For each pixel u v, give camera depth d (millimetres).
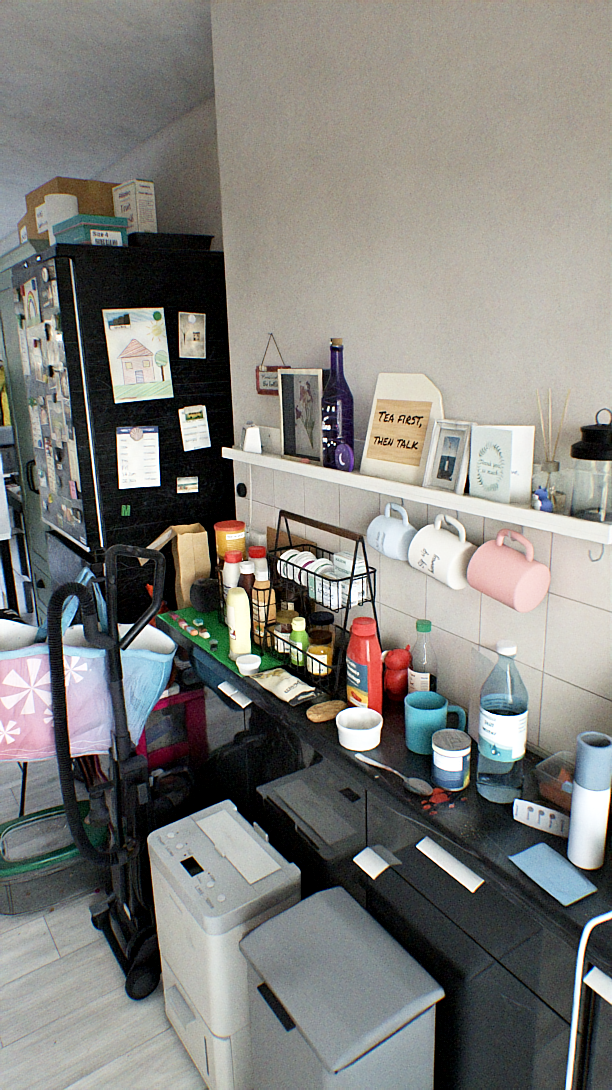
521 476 1229
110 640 1763
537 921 991
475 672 1353
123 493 2432
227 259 1996
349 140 1490
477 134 1218
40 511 3415
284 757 1598
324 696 1577
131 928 1935
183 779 1986
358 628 1429
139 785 1765
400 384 1471
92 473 2358
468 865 1095
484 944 1126
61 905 2211
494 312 1253
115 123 2825
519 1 1109
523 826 1132
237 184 1885
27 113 2677
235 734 1805
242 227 1901
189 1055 1726
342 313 1609
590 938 919
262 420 1988
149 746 2322
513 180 1174
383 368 1525
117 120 2789
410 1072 1188
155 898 1696
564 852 1072
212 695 1888
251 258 1890
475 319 1291
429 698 1384
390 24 1339
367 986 1191
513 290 1211
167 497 2526
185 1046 1710
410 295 1419
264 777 1705
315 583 1550
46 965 1994
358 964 1233
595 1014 957
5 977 1960
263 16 1664
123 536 2464
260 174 1787
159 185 3033
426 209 1344
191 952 1546
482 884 1105
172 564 2592
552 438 1197
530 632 1300
